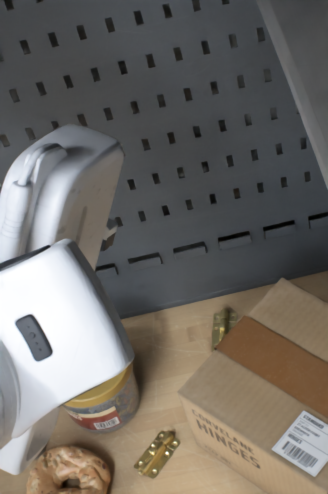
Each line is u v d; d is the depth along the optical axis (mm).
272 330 918
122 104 865
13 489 993
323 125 198
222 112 889
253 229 1023
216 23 809
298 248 1059
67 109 860
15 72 819
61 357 398
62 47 806
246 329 924
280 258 1068
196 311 1101
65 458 978
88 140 477
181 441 992
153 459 975
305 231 1038
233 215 1002
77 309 394
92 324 394
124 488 968
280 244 1049
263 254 1058
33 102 848
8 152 890
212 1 790
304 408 854
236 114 893
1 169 905
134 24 798
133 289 1074
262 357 898
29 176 432
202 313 1097
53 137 471
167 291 1085
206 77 854
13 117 858
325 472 806
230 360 906
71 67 824
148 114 878
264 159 944
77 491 947
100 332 395
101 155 466
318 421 840
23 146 887
